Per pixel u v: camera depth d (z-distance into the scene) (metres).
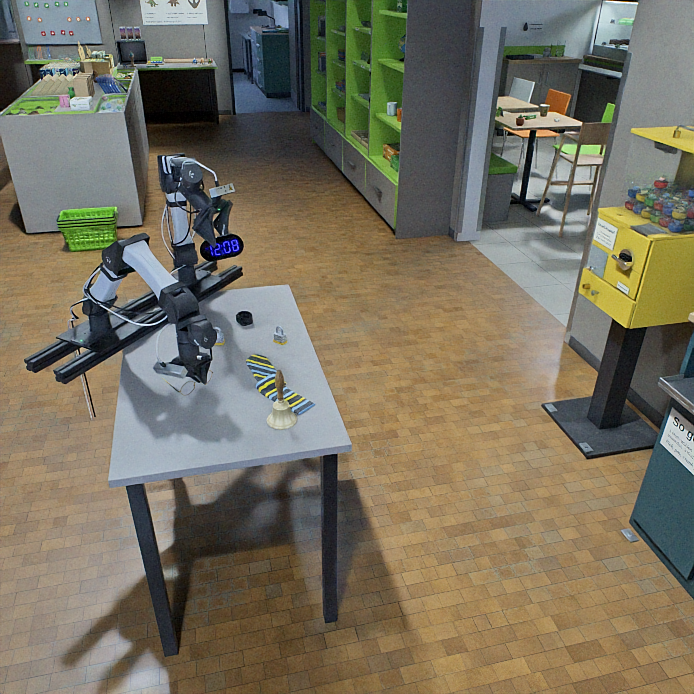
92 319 1.964
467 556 2.245
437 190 4.825
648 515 2.243
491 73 4.320
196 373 1.738
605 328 3.198
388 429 2.872
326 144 6.890
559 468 2.651
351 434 2.839
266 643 1.948
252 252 4.694
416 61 4.307
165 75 8.854
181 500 2.475
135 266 1.691
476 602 2.081
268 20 13.067
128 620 2.014
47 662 1.889
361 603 2.074
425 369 3.312
